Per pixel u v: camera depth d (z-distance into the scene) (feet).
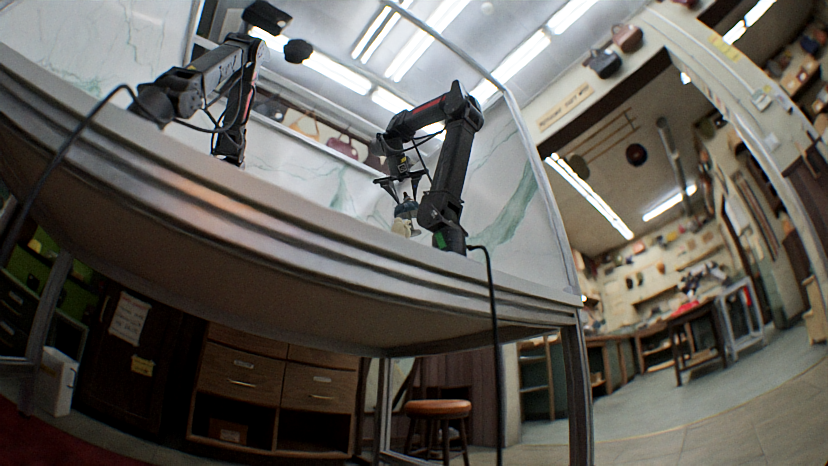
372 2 6.511
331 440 3.884
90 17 1.213
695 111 7.527
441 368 6.863
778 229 3.614
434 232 1.645
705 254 10.456
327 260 0.992
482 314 1.348
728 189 6.449
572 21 6.263
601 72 5.838
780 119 1.824
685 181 9.985
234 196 0.892
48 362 1.230
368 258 1.100
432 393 5.495
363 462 3.484
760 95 2.227
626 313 13.947
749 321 4.094
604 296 15.955
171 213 0.727
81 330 2.046
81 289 2.609
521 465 2.980
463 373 6.370
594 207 12.999
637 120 8.493
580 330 1.847
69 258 1.787
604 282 16.431
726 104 3.042
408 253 1.191
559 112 7.249
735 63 2.786
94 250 1.914
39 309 1.241
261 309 2.304
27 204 0.324
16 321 1.255
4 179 0.724
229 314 2.771
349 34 7.245
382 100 8.811
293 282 1.542
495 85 3.950
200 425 2.946
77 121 0.594
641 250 14.616
